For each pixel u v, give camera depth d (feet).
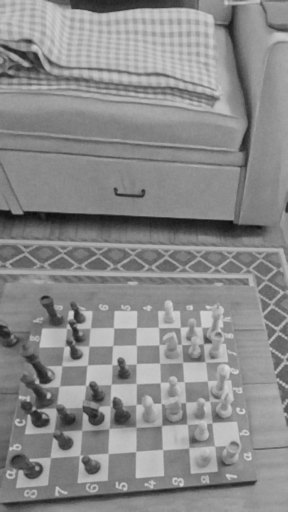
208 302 2.295
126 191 4.064
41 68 3.081
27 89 3.142
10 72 3.075
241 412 1.869
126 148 3.686
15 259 4.057
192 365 1.974
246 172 4.011
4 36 2.826
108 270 4.168
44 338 1.930
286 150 3.843
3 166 3.670
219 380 1.778
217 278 4.348
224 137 3.669
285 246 4.832
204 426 1.639
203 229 4.804
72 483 1.576
